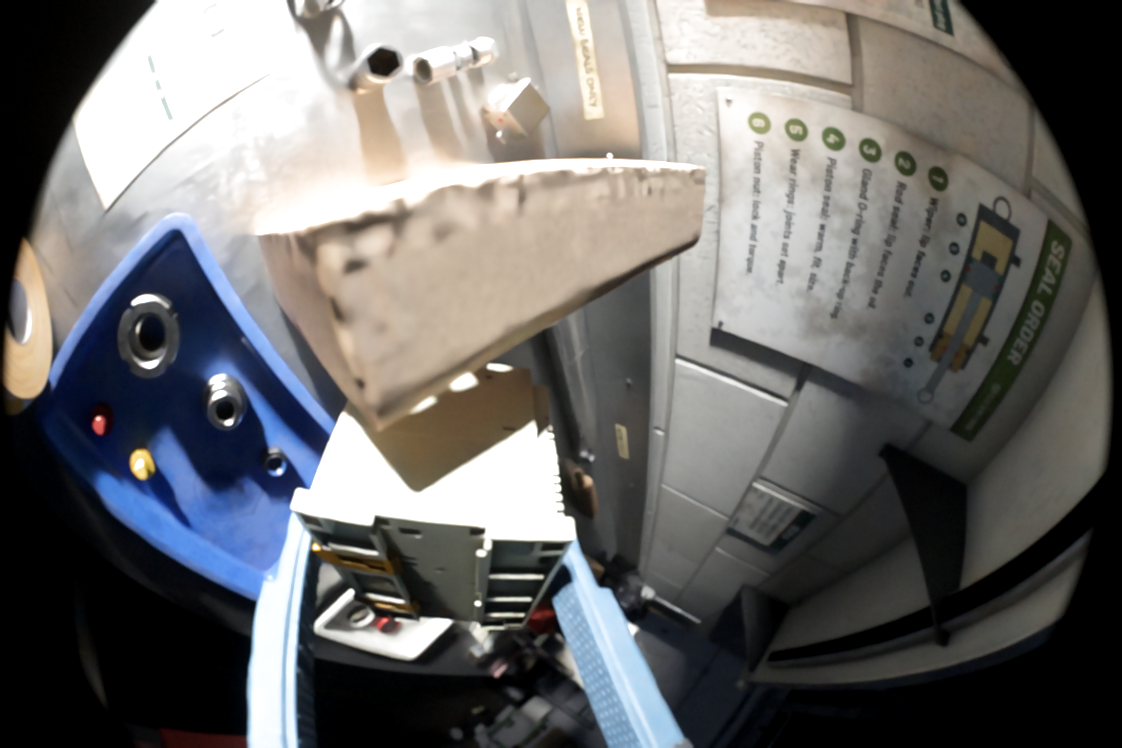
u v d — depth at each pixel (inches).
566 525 4.12
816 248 10.68
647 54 9.41
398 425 4.74
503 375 6.16
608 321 19.62
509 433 5.13
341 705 57.38
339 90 6.18
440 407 5.22
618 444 28.03
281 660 2.26
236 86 3.65
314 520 3.59
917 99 3.77
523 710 83.65
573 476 27.45
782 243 11.66
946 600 5.99
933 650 5.35
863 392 12.72
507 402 5.64
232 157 4.82
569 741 155.77
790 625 26.29
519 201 3.39
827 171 8.35
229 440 7.40
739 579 34.41
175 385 5.52
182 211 4.28
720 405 20.49
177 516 5.85
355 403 3.46
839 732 64.63
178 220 3.76
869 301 10.12
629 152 11.85
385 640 15.94
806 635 21.01
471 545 4.21
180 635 21.42
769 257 12.50
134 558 4.08
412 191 2.49
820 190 9.05
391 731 82.23
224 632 13.90
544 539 3.92
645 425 23.87
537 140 12.71
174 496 5.77
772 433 18.76
